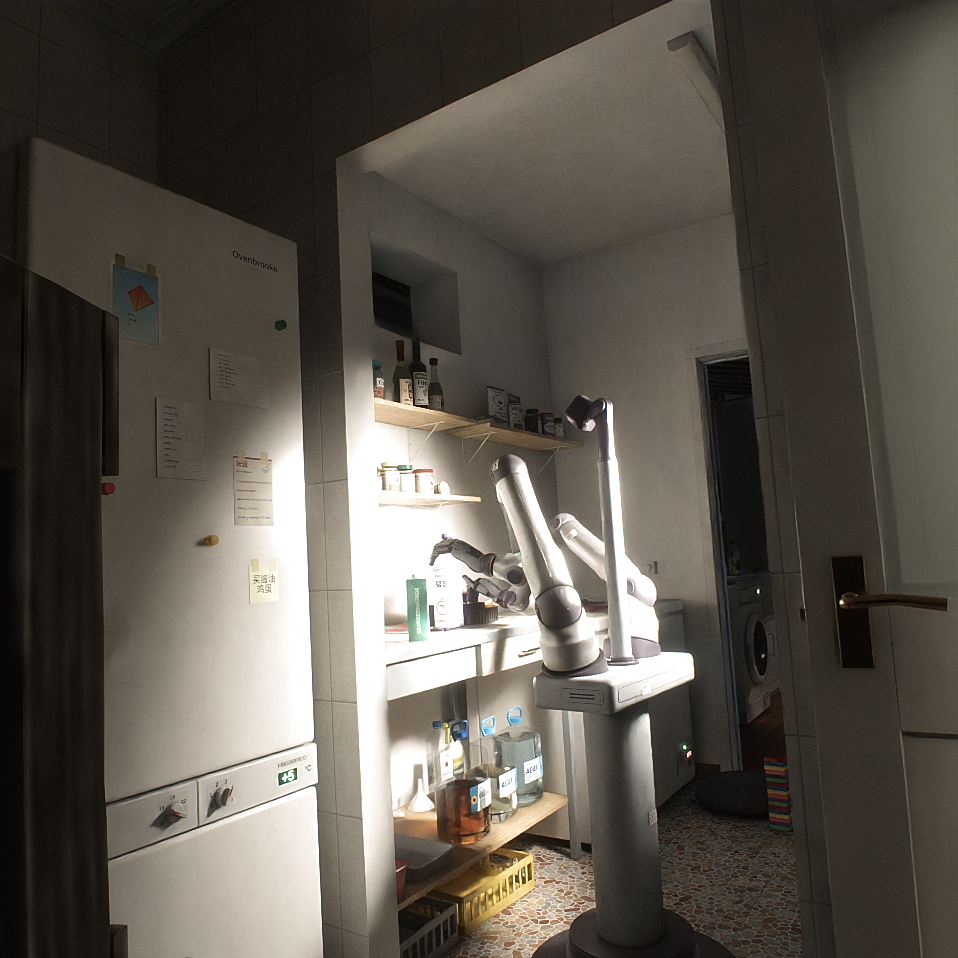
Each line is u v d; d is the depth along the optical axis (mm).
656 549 3783
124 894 1231
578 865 2667
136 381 1354
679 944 1811
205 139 2097
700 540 3661
